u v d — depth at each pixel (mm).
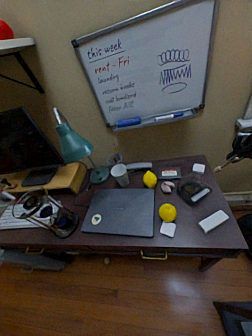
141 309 919
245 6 394
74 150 404
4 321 1060
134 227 516
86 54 496
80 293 1063
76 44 472
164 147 802
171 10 404
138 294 975
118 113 655
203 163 674
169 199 585
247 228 937
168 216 472
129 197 616
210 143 757
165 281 987
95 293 1040
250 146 407
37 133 545
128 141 789
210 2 387
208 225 458
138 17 416
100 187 735
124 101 611
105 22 439
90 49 484
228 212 492
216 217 468
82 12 427
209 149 789
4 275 1307
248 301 751
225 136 717
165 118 607
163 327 842
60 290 1110
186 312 861
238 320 667
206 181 601
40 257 1016
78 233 581
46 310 1043
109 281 1070
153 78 536
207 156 829
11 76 579
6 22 456
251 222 933
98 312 962
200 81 532
